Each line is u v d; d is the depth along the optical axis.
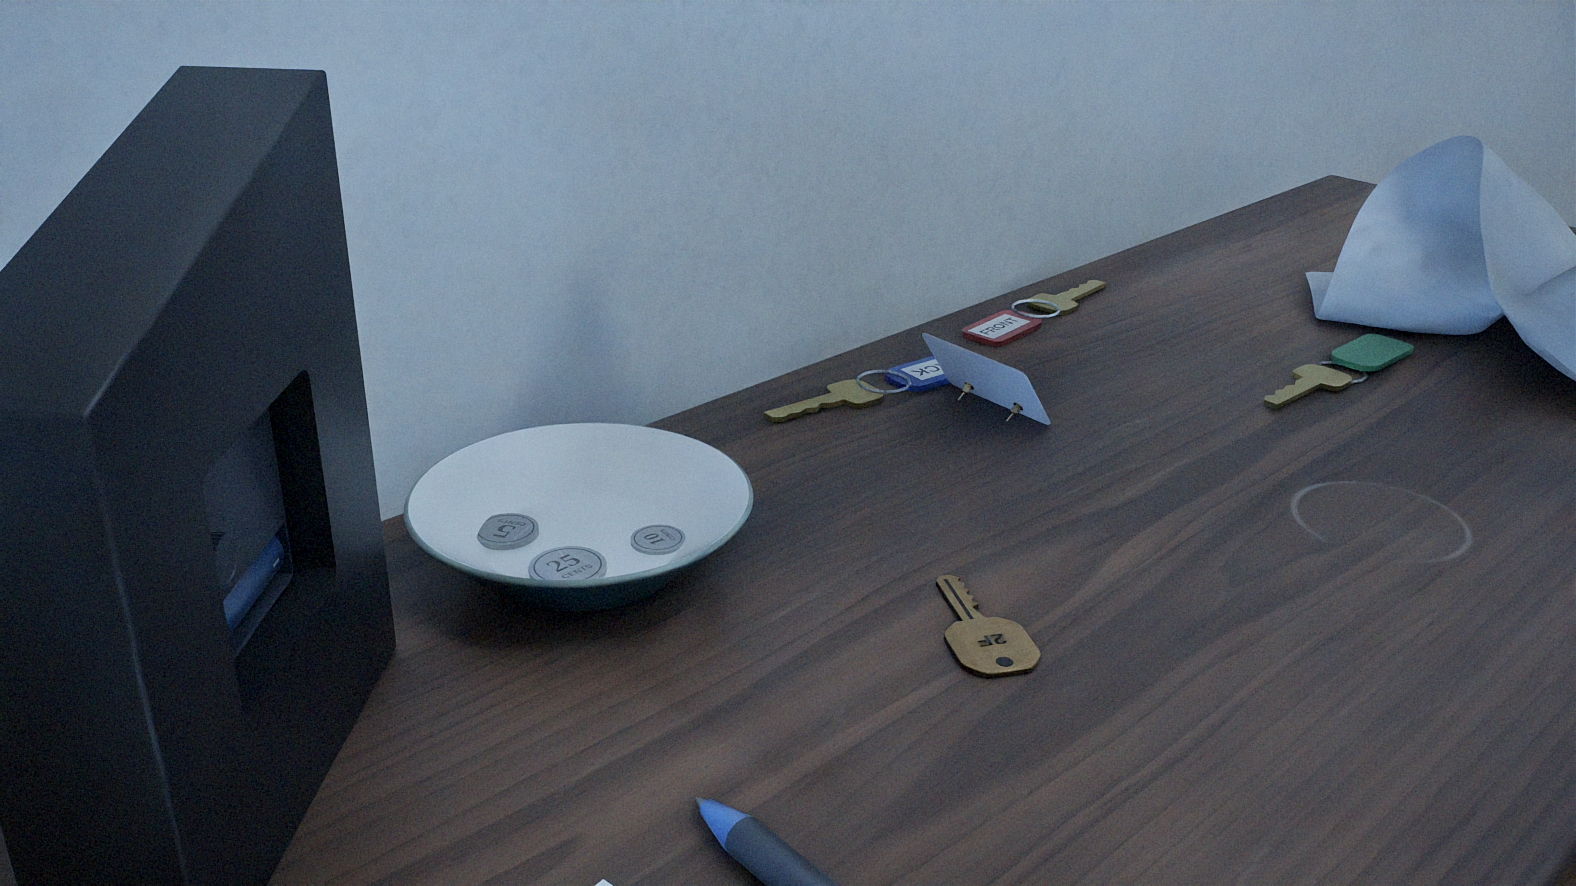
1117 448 0.548
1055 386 0.601
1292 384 0.608
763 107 0.598
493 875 0.335
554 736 0.382
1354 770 0.376
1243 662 0.420
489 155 0.511
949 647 0.422
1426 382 0.613
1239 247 0.777
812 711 0.394
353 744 0.377
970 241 0.731
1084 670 0.414
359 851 0.341
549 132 0.526
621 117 0.547
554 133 0.528
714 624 0.432
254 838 0.321
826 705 0.397
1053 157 0.758
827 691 0.403
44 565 0.257
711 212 0.597
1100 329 0.662
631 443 0.497
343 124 0.468
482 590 0.447
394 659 0.413
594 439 0.498
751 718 0.391
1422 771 0.376
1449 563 0.474
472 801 0.358
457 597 0.443
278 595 0.355
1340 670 0.417
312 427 0.348
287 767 0.338
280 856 0.336
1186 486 0.521
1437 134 1.114
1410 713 0.399
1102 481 0.523
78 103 0.409
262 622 0.349
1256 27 0.864
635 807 0.357
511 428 0.559
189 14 0.422
